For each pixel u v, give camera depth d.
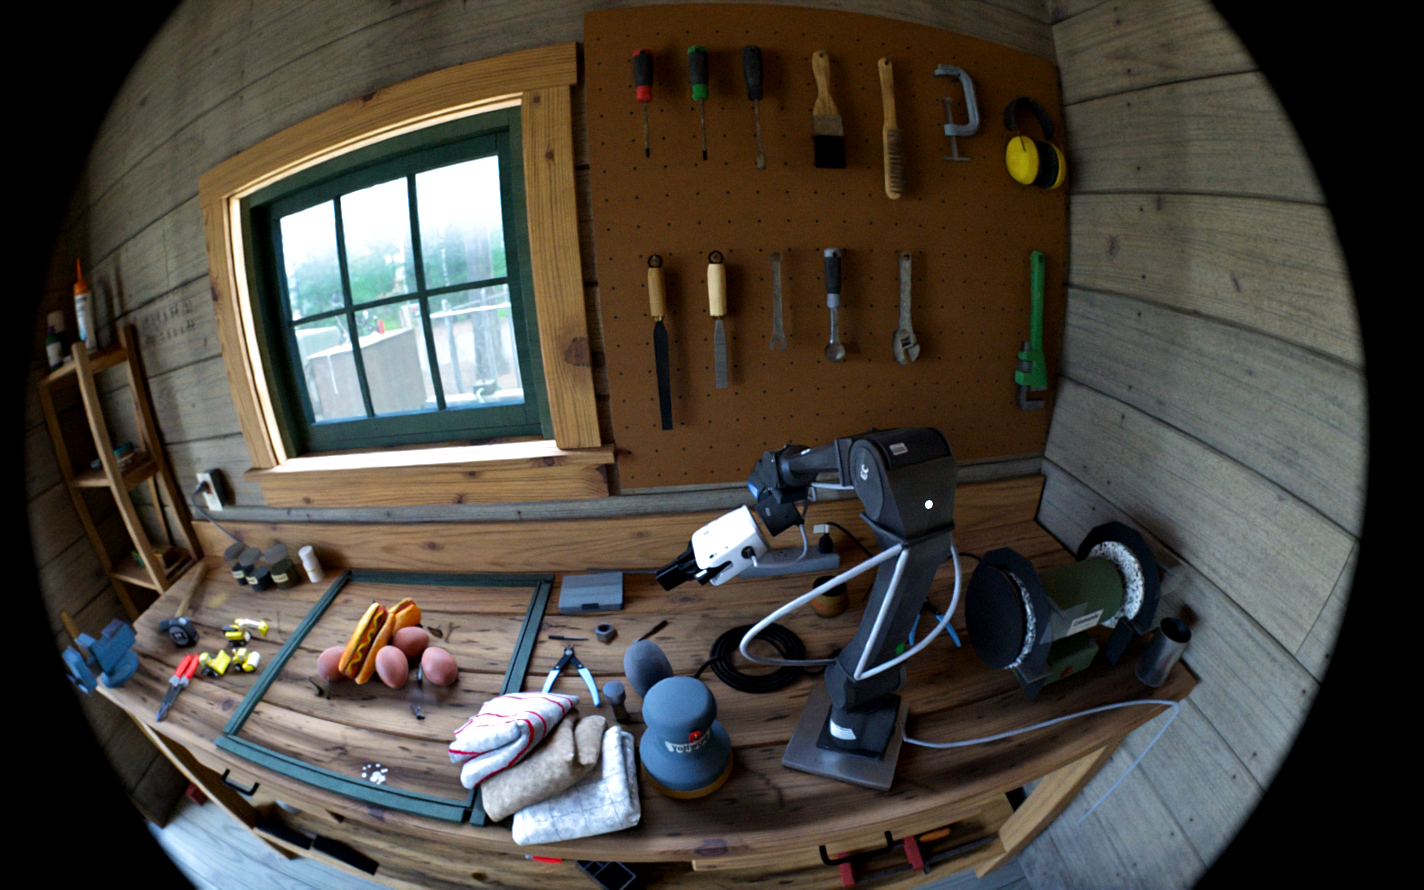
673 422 0.892
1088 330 0.796
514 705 0.585
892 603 0.416
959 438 0.933
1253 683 0.336
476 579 0.936
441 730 0.583
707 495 0.975
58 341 0.547
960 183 0.745
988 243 0.787
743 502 0.985
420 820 0.432
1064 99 0.678
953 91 0.676
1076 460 0.870
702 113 0.664
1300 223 0.250
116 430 0.824
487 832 0.435
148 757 0.697
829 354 0.816
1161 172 0.500
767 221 0.769
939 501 0.388
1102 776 0.634
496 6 0.605
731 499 0.981
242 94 0.577
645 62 0.626
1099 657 0.583
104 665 0.413
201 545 0.941
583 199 0.761
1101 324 0.754
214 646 0.640
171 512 0.888
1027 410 0.870
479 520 0.975
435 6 0.588
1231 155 0.338
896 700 0.515
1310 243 0.242
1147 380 0.644
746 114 0.699
